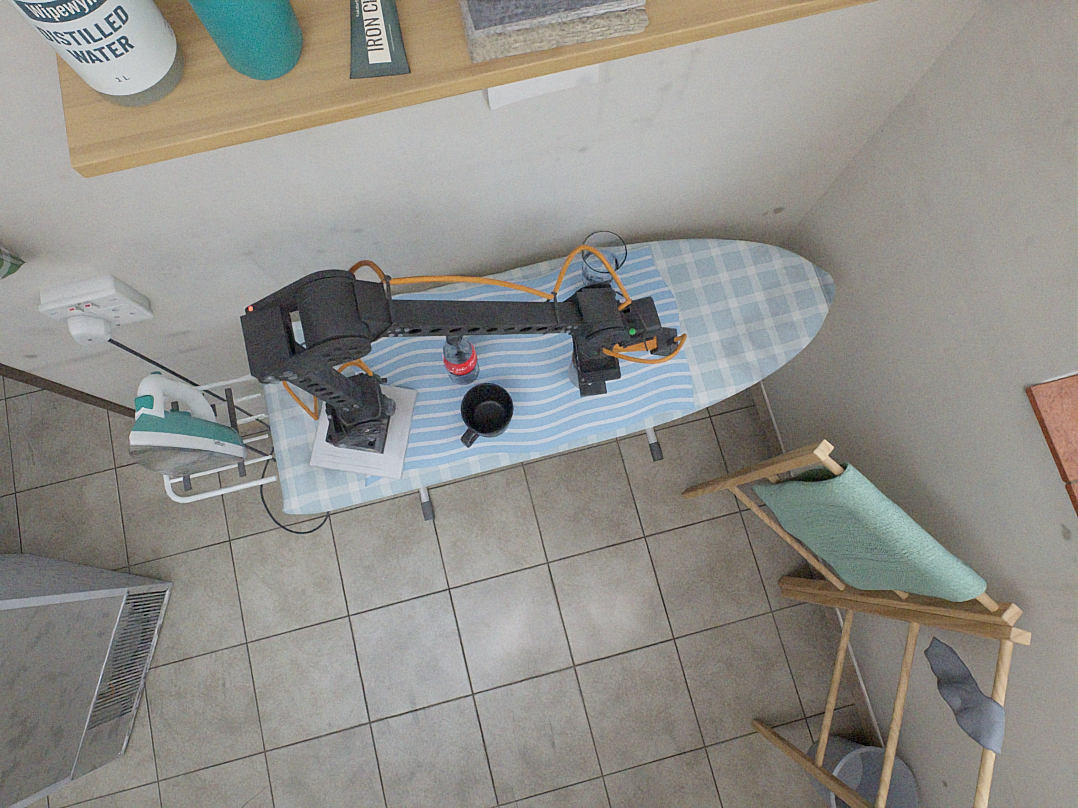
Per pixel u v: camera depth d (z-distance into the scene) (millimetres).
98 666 1746
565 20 591
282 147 895
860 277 1452
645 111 1028
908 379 1376
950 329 1219
